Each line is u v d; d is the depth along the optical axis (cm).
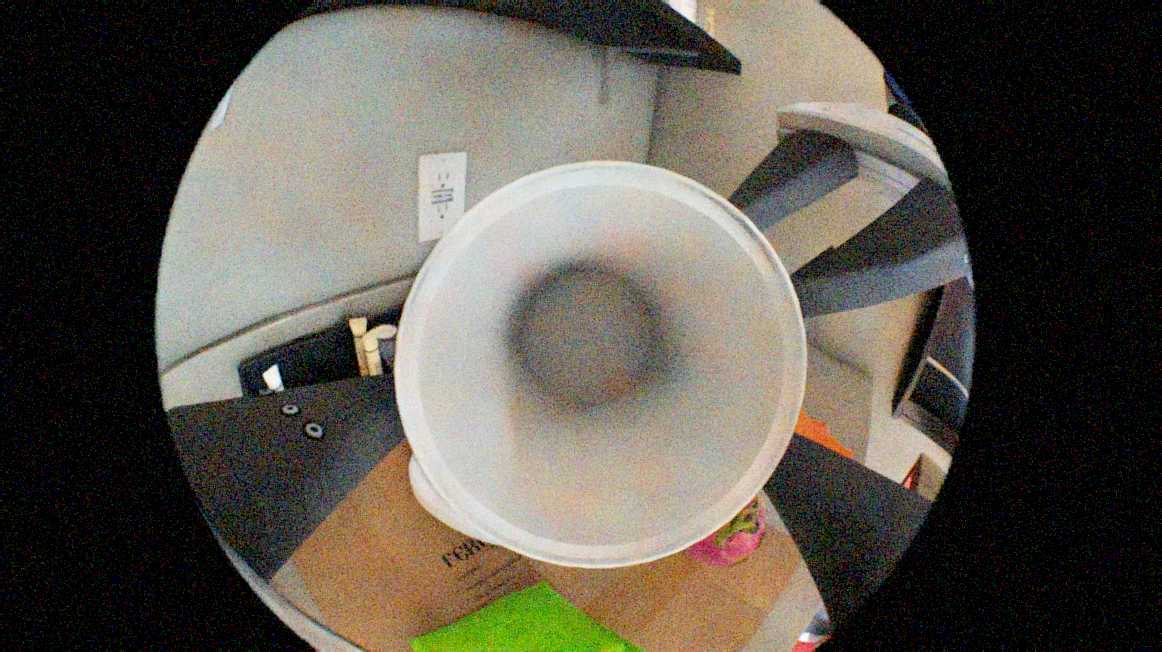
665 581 26.3
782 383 7.2
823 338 64.7
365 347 35.0
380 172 40.6
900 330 51.8
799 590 23.8
